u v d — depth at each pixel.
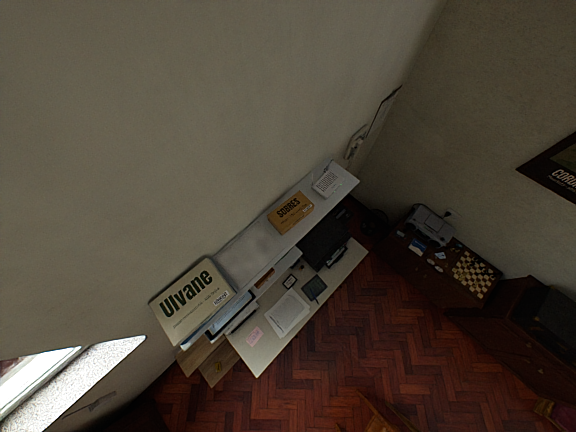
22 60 0.282
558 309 1.455
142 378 1.717
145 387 1.995
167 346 1.620
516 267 1.768
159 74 0.403
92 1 0.290
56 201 0.422
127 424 1.657
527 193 1.370
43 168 0.373
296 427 1.973
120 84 0.371
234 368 2.162
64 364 1.105
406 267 2.226
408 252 2.025
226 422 1.996
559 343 1.414
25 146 0.338
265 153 0.831
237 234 1.158
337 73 0.818
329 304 2.385
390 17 0.821
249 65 0.526
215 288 0.953
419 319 2.310
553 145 1.135
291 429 1.968
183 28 0.382
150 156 0.500
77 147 0.388
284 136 0.847
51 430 1.131
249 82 0.559
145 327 1.111
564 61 0.943
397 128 1.732
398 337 2.246
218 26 0.420
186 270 1.013
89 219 0.496
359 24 0.719
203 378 2.134
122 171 0.476
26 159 0.349
